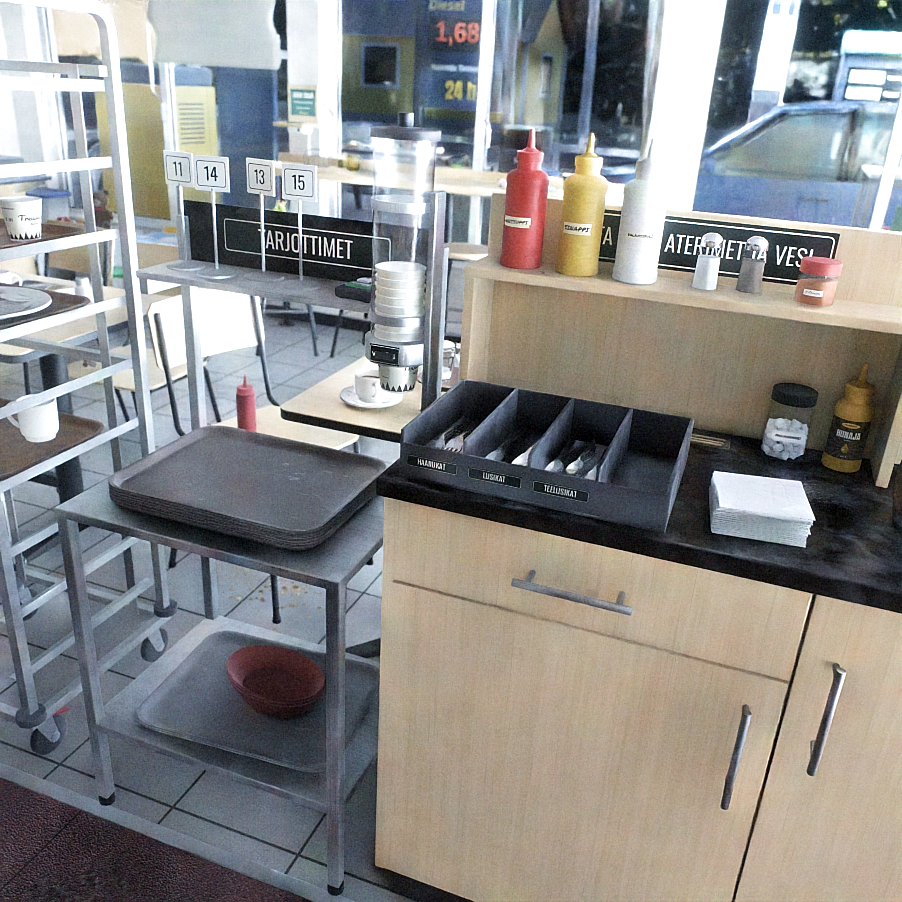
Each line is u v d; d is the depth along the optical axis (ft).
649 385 4.833
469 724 4.440
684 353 4.697
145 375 6.251
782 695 3.734
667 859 4.293
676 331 4.670
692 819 4.149
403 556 4.200
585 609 3.936
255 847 5.574
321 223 5.105
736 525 3.649
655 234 4.269
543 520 3.771
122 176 5.652
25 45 17.404
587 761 4.250
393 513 4.128
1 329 5.172
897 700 3.553
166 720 5.538
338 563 4.525
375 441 11.902
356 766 5.311
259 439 5.655
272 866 5.448
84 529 9.224
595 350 4.872
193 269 5.241
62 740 6.353
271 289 4.907
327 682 4.641
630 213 4.249
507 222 4.495
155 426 11.956
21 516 9.408
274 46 15.388
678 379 4.761
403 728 4.618
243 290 4.945
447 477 3.936
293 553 4.593
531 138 4.370
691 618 3.757
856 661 3.555
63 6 4.952
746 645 3.709
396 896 5.298
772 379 4.580
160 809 5.815
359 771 5.274
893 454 4.146
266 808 5.874
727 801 3.866
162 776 6.086
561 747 4.277
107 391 6.268
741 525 3.635
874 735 3.647
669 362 4.745
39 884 5.236
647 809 4.225
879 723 3.619
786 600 3.569
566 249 4.424
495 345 5.080
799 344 4.466
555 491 3.760
